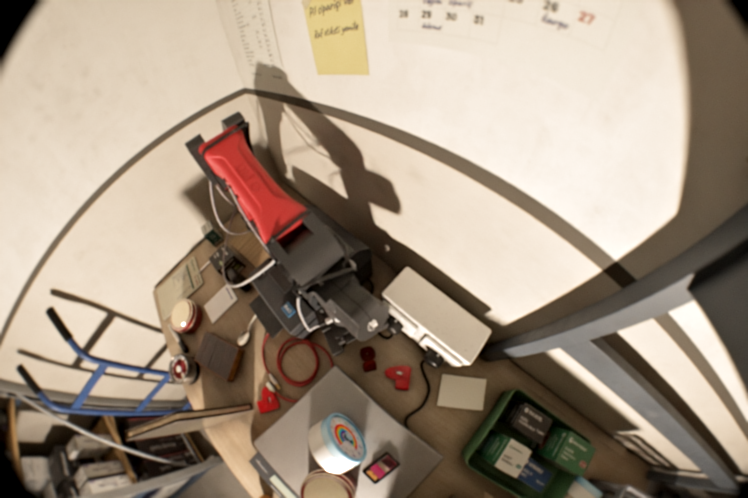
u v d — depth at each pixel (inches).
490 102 6.13
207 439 33.52
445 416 15.36
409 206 14.01
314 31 7.94
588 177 5.23
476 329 13.89
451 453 13.52
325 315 14.57
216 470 29.39
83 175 8.55
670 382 4.88
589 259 6.87
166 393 30.35
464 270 14.37
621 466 8.97
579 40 2.78
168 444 23.13
